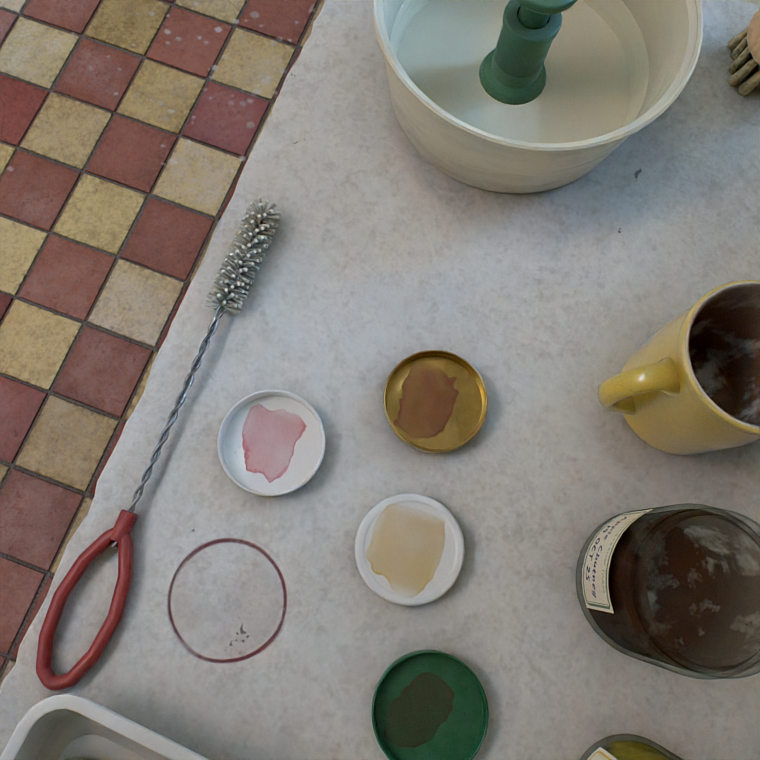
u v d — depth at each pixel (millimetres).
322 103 484
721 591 394
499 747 382
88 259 1412
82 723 373
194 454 419
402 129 475
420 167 473
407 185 469
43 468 1302
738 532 358
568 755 382
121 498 411
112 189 1454
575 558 410
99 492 412
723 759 384
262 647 391
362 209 464
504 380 436
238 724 381
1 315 1376
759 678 395
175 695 384
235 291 434
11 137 1478
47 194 1446
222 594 399
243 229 443
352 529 410
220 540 405
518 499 417
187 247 1426
